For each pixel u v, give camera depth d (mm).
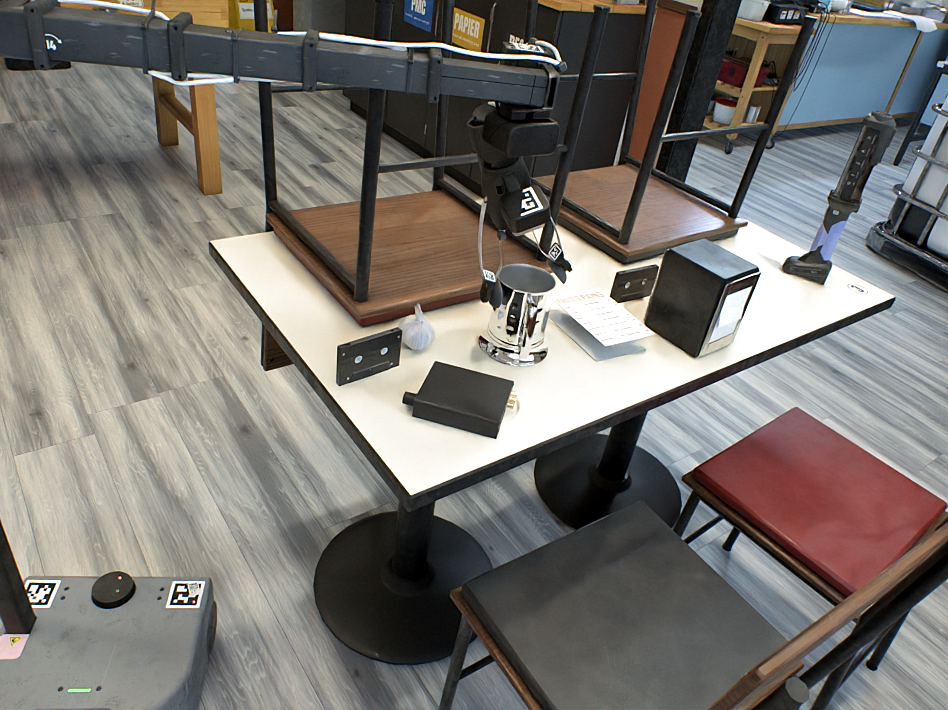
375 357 991
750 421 2308
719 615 1081
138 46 673
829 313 1371
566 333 1171
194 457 1834
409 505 835
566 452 2016
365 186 977
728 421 2291
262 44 686
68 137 3454
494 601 1046
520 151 799
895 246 3819
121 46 671
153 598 1311
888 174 4978
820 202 4245
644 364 1129
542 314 1046
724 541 1853
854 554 1226
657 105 3142
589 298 1205
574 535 1174
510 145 786
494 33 3081
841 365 2688
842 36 5000
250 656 1413
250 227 2935
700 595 1107
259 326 2359
